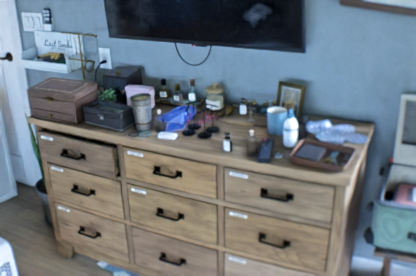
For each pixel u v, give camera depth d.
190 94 2.469
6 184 3.438
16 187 3.470
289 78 2.256
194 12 2.242
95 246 2.598
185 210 2.181
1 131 3.338
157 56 2.636
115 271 2.606
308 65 2.186
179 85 2.498
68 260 2.746
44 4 2.980
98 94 2.711
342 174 1.708
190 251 2.234
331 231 1.803
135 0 2.397
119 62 2.789
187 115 2.172
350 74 2.083
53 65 2.853
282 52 2.241
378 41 1.972
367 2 1.933
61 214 2.675
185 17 2.277
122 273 2.580
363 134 1.969
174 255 2.298
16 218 3.201
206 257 2.191
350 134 1.977
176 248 2.277
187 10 2.258
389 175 1.965
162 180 2.205
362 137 1.940
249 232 2.020
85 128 2.354
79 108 2.402
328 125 2.070
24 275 2.643
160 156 2.173
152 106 2.487
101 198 2.459
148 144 2.156
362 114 2.097
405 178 1.934
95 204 2.497
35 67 2.941
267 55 2.287
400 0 1.858
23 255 2.818
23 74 3.232
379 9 1.912
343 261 1.993
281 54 2.246
